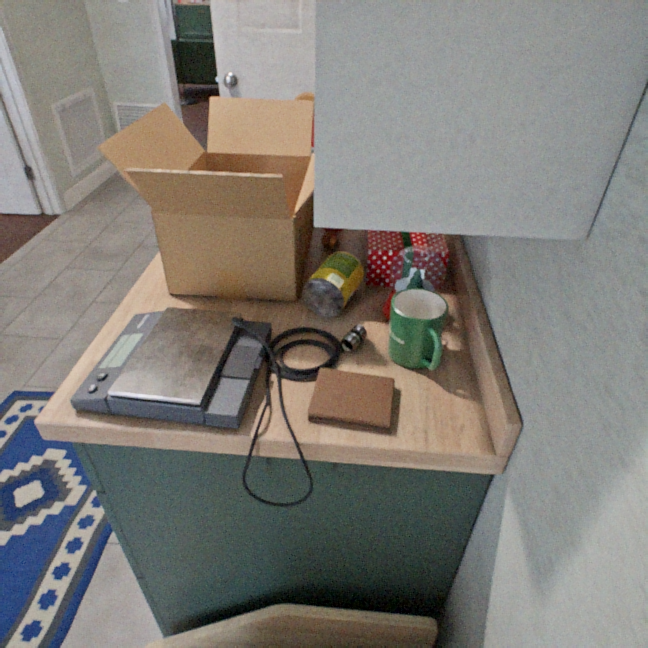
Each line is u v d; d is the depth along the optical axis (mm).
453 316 833
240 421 624
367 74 368
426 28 347
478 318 728
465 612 761
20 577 1335
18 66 2727
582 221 425
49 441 1718
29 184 3081
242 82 2292
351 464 662
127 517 796
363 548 795
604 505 383
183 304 849
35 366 2030
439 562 802
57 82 3100
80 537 1430
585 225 427
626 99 364
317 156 409
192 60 5816
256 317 822
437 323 672
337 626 829
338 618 813
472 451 603
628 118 372
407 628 810
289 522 765
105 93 3684
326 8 345
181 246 806
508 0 333
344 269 816
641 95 362
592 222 425
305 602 936
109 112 3759
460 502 695
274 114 1007
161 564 889
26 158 3010
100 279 2587
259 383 694
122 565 1371
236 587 921
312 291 806
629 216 373
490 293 732
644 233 352
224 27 2158
